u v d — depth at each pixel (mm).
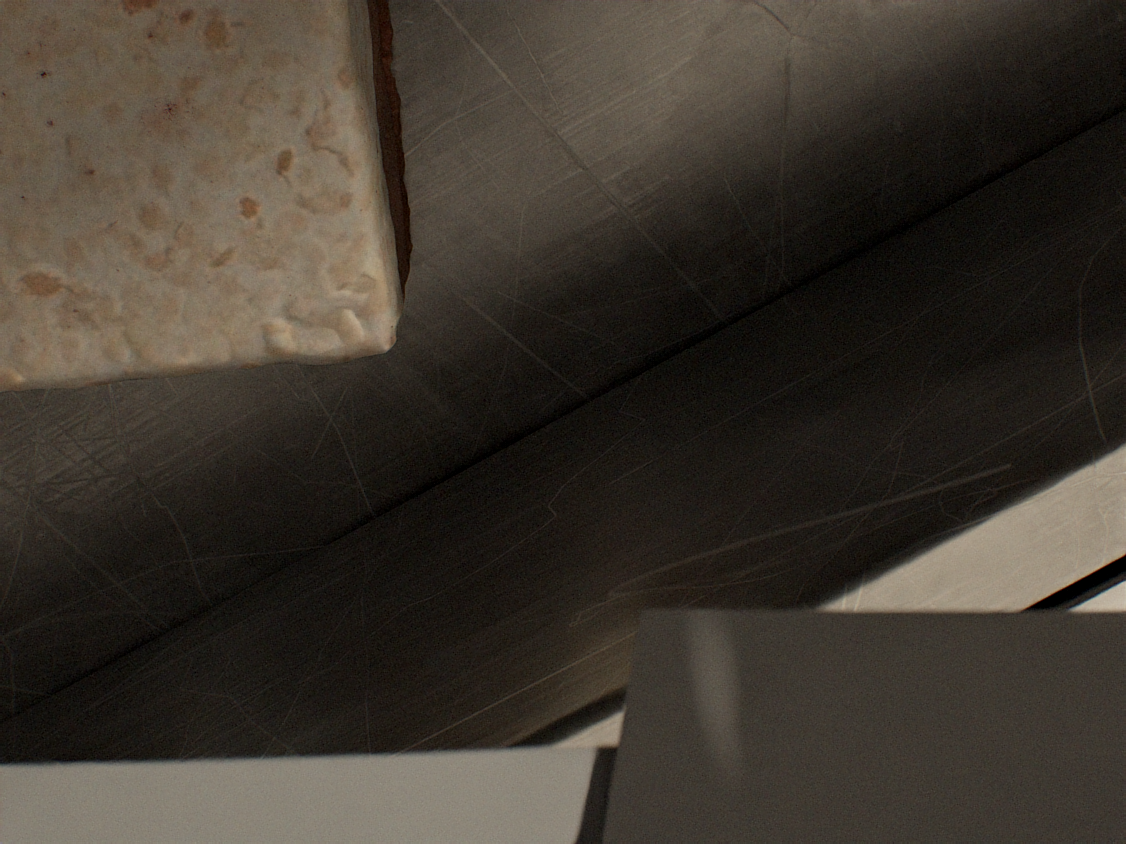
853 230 352
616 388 359
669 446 327
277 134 305
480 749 278
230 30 298
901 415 294
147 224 310
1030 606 277
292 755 307
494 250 352
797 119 344
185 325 318
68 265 313
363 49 313
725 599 277
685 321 358
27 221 309
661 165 347
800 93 342
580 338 359
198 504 369
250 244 312
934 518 265
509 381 361
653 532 305
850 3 336
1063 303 295
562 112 343
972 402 286
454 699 295
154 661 368
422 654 312
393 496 370
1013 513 262
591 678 279
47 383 321
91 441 364
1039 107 344
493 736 280
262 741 317
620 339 359
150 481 367
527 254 352
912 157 347
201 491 368
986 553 264
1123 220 307
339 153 306
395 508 368
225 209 310
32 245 311
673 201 349
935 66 341
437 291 354
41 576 374
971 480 268
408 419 364
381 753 293
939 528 264
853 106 343
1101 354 277
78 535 371
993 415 279
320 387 361
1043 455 263
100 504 369
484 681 294
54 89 301
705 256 353
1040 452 264
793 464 299
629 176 347
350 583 350
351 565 356
